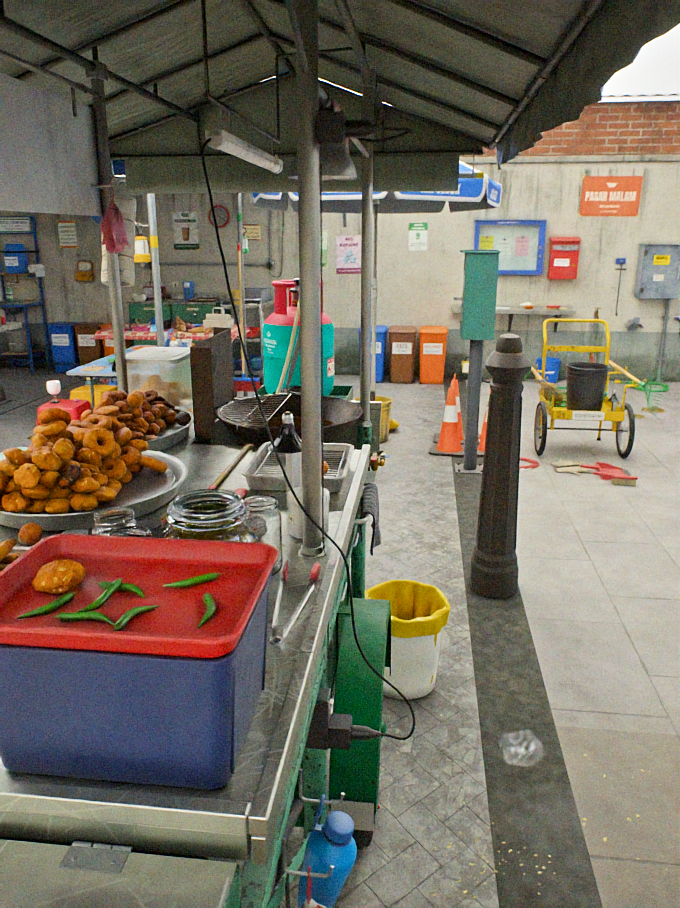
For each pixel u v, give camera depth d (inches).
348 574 50.71
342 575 64.82
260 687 34.89
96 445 61.43
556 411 202.85
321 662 51.63
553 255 302.46
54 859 27.94
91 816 28.43
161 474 65.45
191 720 28.32
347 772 63.55
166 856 28.08
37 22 70.26
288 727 32.48
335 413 91.90
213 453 75.57
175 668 27.53
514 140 88.16
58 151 73.88
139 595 31.76
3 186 64.44
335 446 73.27
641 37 36.84
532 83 64.60
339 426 81.28
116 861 27.81
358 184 115.00
